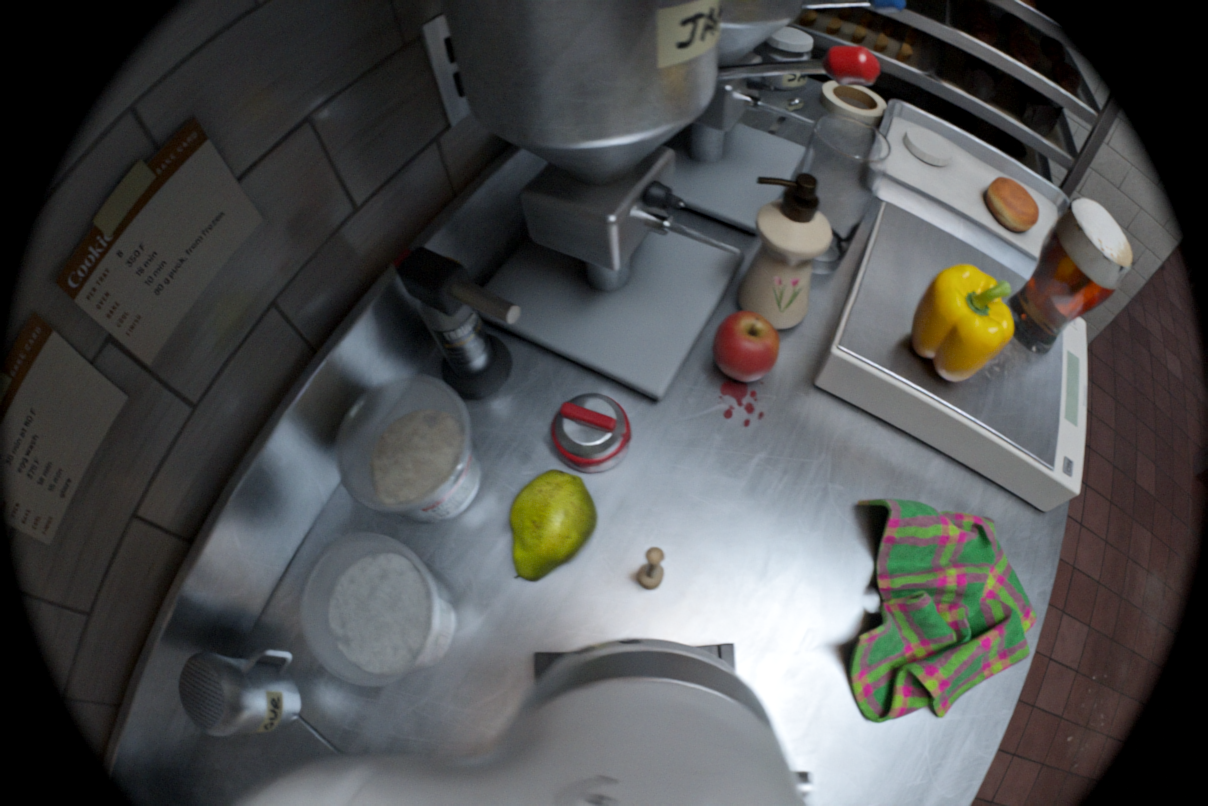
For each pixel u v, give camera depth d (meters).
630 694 0.103
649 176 0.401
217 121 0.227
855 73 0.279
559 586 0.437
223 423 0.351
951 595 0.375
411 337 0.492
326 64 0.274
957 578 0.365
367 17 0.275
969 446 0.422
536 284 0.538
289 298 0.365
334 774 0.075
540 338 0.512
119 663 0.287
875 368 0.428
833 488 0.455
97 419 0.228
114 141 0.167
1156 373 1.431
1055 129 0.651
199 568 0.339
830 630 0.405
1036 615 0.367
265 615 0.432
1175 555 1.111
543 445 0.489
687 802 0.062
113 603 0.277
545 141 0.294
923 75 0.658
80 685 0.240
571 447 0.452
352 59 0.291
